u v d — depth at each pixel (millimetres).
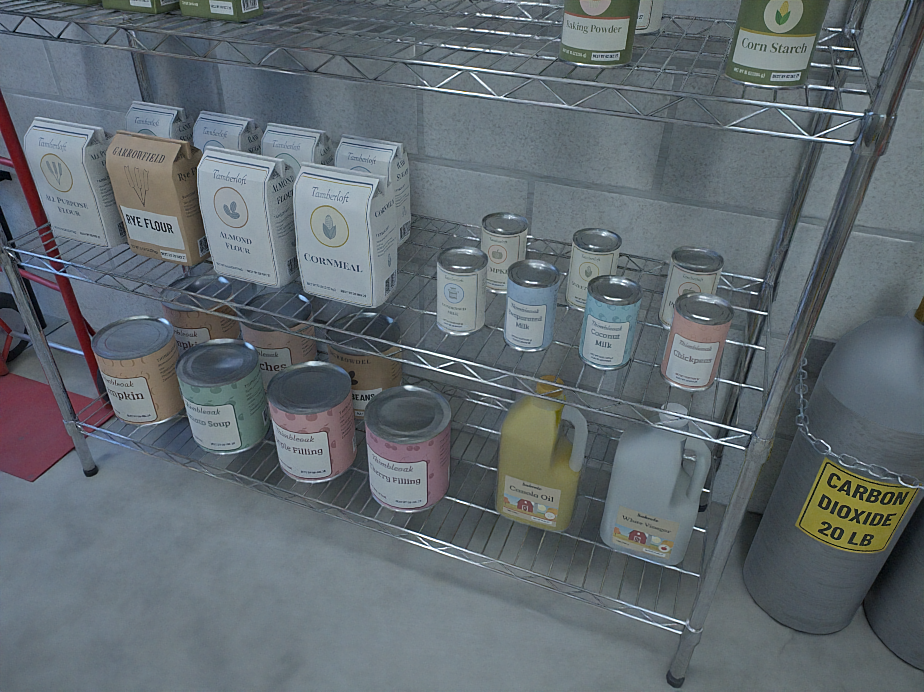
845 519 1118
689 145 1162
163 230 1169
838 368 1058
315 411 1257
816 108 669
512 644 1262
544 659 1240
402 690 1189
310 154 1224
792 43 689
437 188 1380
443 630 1282
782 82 710
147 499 1524
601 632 1285
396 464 1231
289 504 1520
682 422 1082
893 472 1044
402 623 1292
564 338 1460
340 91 1344
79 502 1514
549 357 1500
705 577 1045
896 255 1136
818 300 757
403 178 1219
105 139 1178
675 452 1094
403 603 1326
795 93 1065
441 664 1228
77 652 1235
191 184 1143
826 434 1089
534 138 1253
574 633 1282
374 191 1009
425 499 1291
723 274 1230
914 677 1228
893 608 1235
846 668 1239
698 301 935
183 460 1622
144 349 1408
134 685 1188
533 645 1261
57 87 1604
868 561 1161
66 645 1245
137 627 1276
